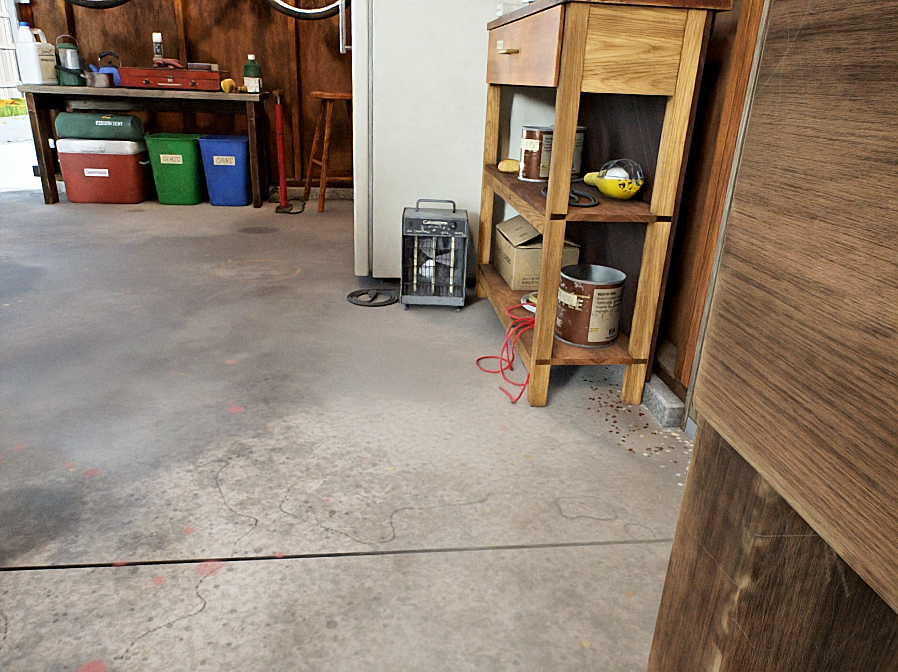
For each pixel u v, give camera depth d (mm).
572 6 1220
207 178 3563
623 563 1043
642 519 1151
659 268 1437
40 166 3404
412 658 855
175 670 823
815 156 117
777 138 128
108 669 821
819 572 175
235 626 893
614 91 1289
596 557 1053
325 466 1265
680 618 207
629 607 955
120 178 3502
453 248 2069
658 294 1460
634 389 1545
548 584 992
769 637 183
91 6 3251
